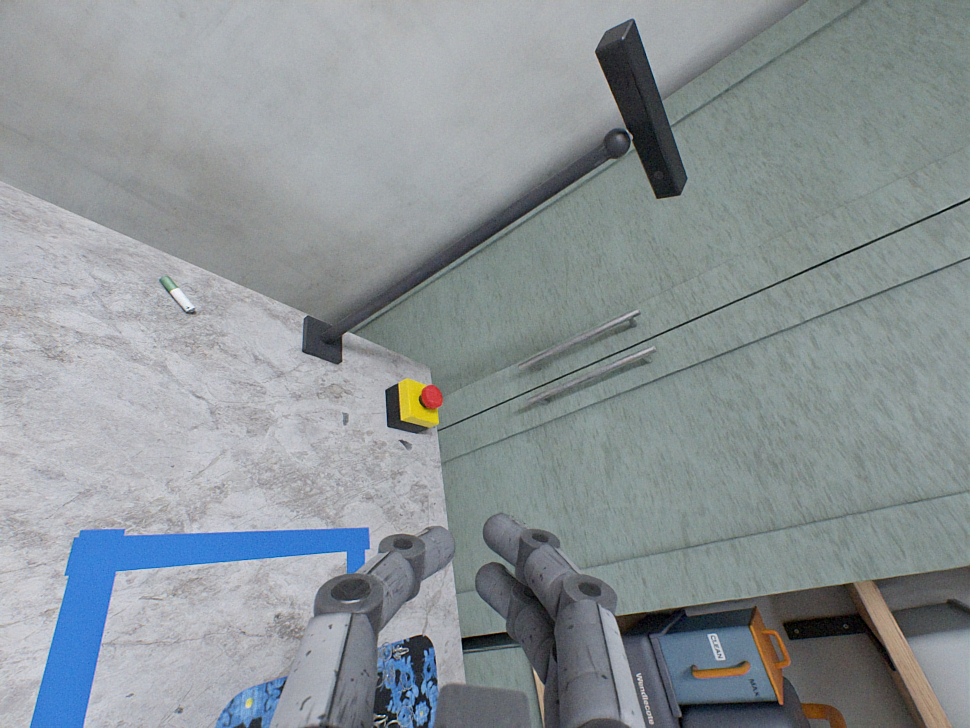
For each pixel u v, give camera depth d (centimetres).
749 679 69.9
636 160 82.1
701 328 65.2
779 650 87.9
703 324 65.2
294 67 67.6
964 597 76.0
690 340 65.6
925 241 52.8
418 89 74.2
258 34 62.9
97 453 35.3
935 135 56.1
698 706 73.9
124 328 40.7
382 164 85.7
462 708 5.9
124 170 76.8
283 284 110.8
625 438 67.7
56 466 32.9
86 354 37.4
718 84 75.9
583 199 86.8
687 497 60.3
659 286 71.9
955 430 47.1
